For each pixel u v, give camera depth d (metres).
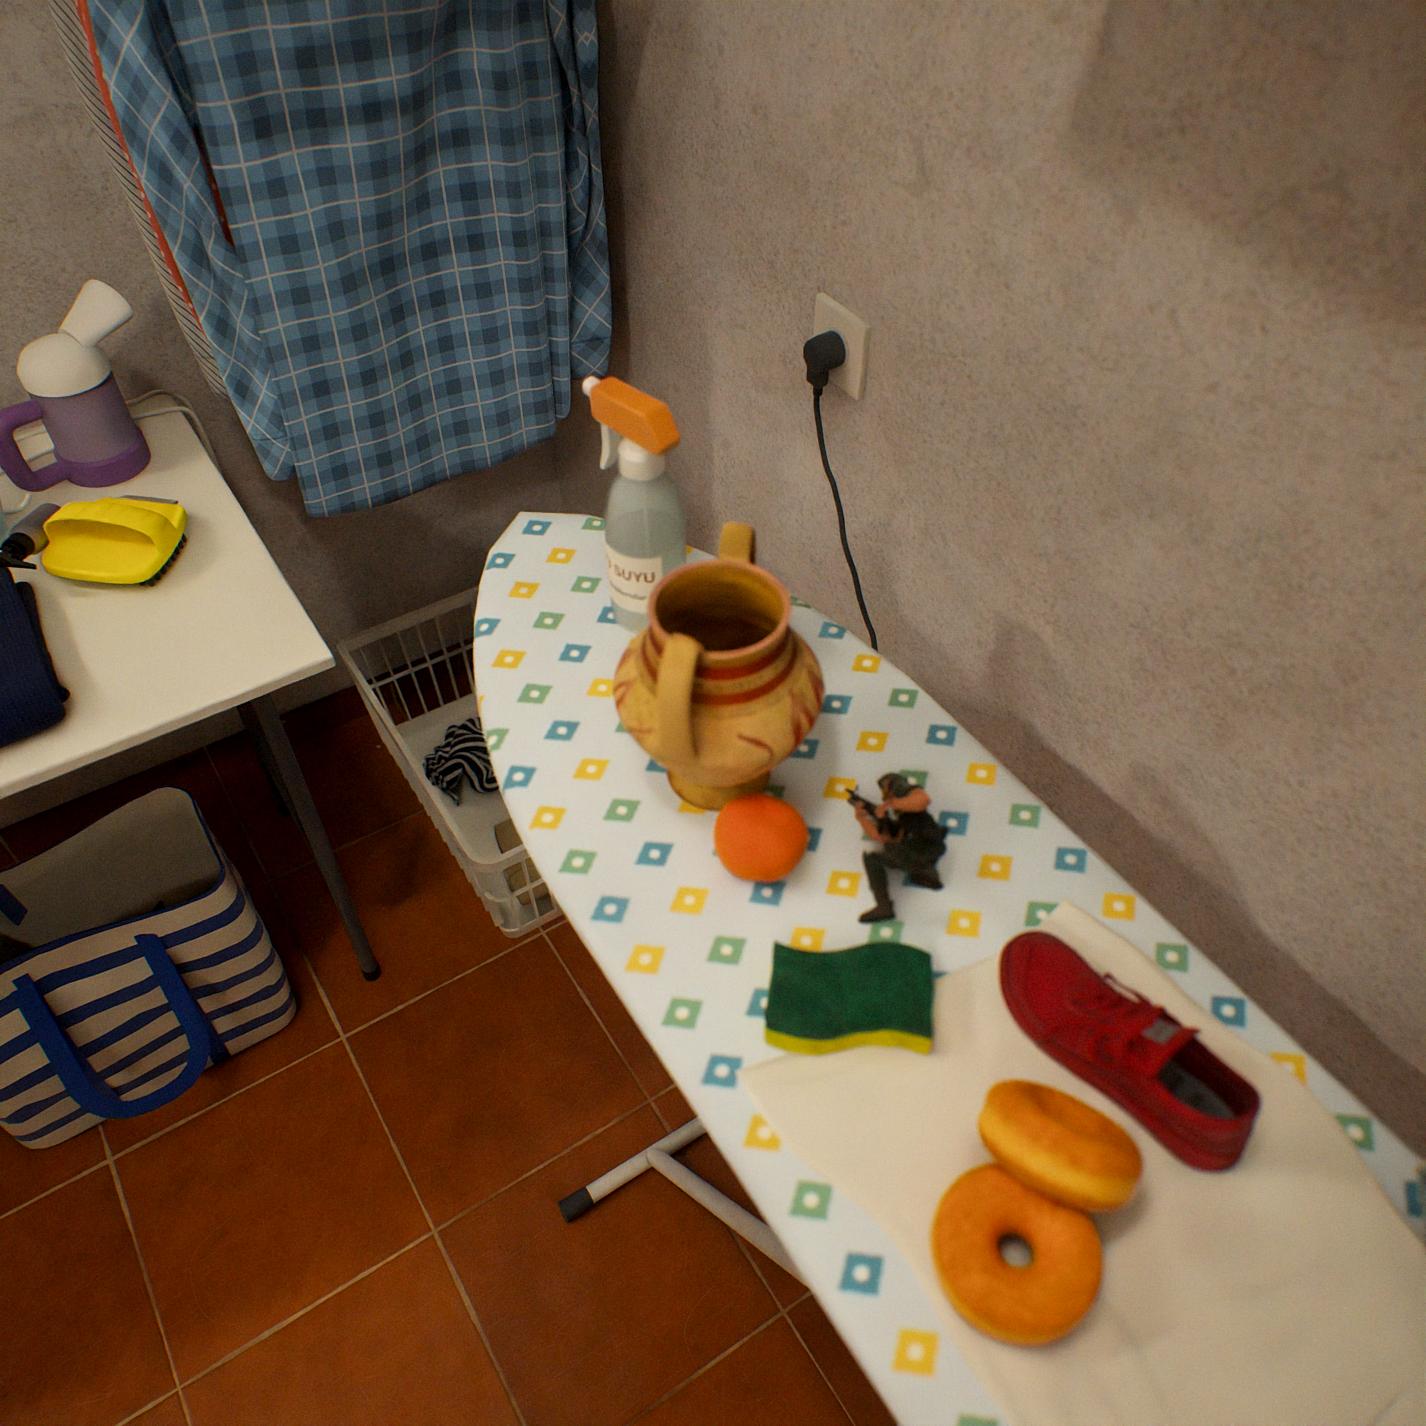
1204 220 0.814
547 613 1.068
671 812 0.916
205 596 1.321
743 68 1.179
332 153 1.214
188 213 1.180
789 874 0.878
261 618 1.297
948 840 0.899
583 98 1.319
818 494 1.381
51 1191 1.620
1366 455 0.783
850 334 1.188
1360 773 0.889
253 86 1.134
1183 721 1.024
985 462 1.107
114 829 1.608
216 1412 1.444
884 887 0.849
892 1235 0.705
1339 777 0.907
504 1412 1.442
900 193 1.059
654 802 0.923
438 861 1.982
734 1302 1.524
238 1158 1.648
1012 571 1.137
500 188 1.343
